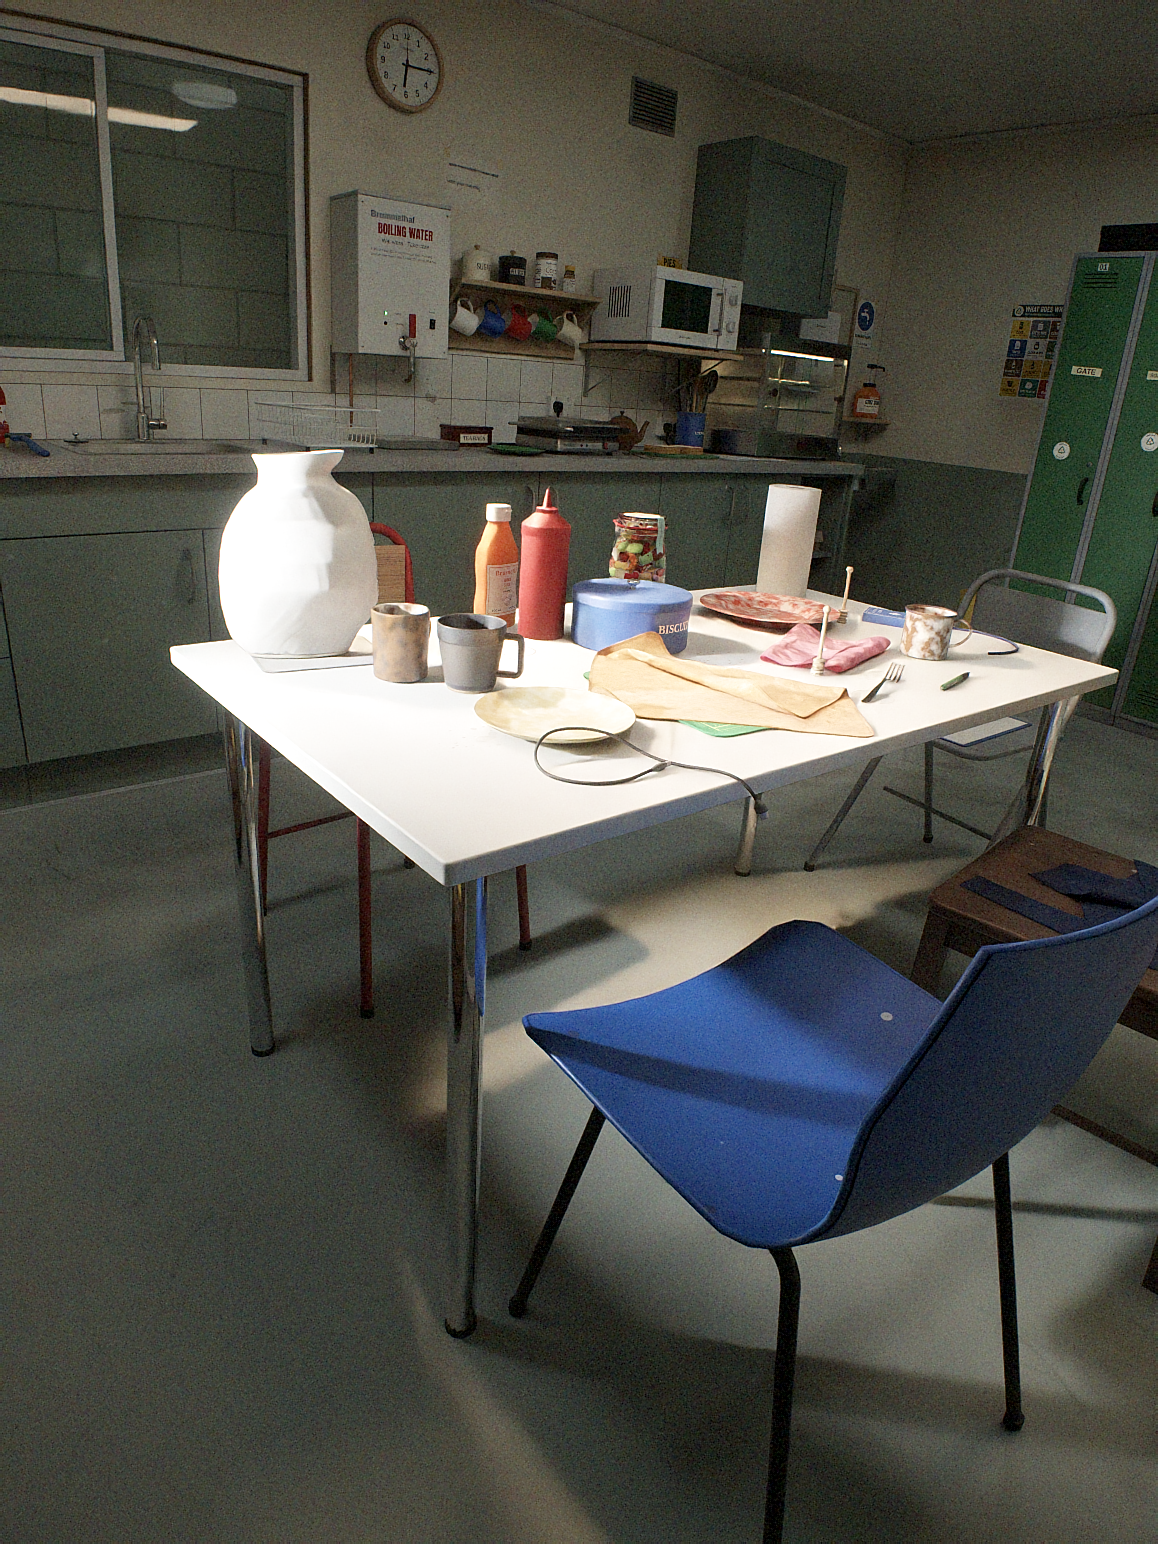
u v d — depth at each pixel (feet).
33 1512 3.047
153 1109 4.910
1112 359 11.504
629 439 11.986
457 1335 3.823
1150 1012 3.970
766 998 3.705
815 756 3.692
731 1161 2.868
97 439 8.896
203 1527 3.068
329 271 9.702
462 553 9.720
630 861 7.940
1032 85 11.227
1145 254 10.941
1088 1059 2.687
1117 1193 4.766
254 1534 3.064
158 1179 4.479
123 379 8.855
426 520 9.328
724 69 11.736
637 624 4.823
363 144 9.447
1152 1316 4.072
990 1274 4.268
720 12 9.983
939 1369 3.808
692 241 12.388
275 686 4.063
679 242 12.336
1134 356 11.295
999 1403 3.671
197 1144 4.710
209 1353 3.673
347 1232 4.287
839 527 13.586
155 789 8.633
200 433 9.473
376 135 9.493
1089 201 12.565
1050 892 4.684
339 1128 4.895
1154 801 10.010
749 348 12.107
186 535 7.937
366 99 9.301
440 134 9.896
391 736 3.590
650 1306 4.032
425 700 4.015
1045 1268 4.309
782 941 4.045
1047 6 8.948
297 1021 5.689
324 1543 3.059
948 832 8.906
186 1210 4.323
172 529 7.848
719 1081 3.247
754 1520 3.221
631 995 6.174
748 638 5.445
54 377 8.483
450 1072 3.311
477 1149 3.462
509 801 3.105
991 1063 2.189
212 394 9.413
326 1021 5.710
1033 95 11.579
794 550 6.491
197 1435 3.362
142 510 7.645
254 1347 3.716
